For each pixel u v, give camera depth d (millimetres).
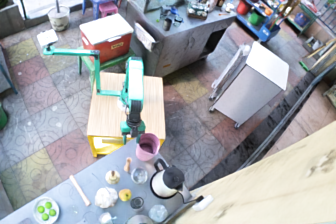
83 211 1004
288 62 3504
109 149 1799
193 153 2144
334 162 366
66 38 2486
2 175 1546
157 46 1845
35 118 1892
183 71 2668
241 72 1831
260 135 2478
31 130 1825
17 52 2202
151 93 1688
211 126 2361
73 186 1053
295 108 2912
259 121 2586
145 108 1607
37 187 1600
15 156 1664
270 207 440
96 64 1197
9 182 1539
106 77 1659
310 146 563
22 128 1806
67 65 2288
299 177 454
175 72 2625
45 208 950
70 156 1818
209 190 1205
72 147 1863
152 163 1233
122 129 879
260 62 1779
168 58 2045
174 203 1146
